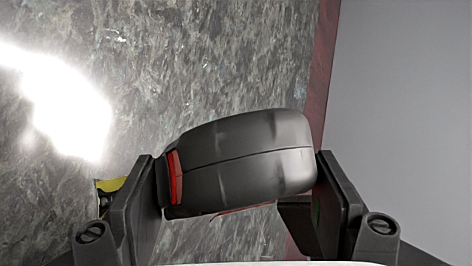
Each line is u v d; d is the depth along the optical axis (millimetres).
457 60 699
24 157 207
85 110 242
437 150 685
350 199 107
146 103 294
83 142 243
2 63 191
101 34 249
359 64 817
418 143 708
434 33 736
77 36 232
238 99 438
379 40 802
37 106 211
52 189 225
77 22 231
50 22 214
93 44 244
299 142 116
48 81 216
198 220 379
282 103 577
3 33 191
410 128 723
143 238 120
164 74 311
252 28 457
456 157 663
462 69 690
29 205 211
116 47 262
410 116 728
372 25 820
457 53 702
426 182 684
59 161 228
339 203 109
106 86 256
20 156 204
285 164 110
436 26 737
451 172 663
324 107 824
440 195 665
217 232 417
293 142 114
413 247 99
